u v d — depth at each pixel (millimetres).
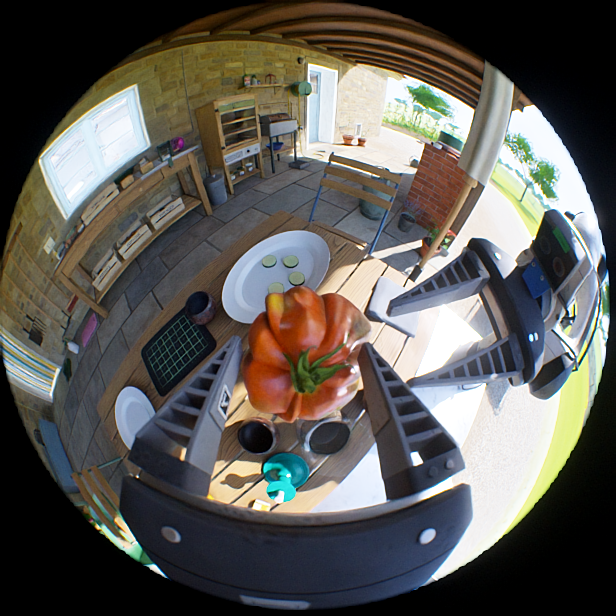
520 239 2308
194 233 1713
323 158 2695
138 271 1502
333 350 103
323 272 521
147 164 869
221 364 86
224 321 481
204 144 1495
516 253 1913
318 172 2347
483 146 262
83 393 791
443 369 81
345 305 133
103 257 1165
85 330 1109
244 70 865
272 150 1986
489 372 69
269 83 1226
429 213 1614
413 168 2917
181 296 517
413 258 1557
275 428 327
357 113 3013
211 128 1228
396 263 1517
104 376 952
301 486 290
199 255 1555
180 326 468
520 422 660
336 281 541
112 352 1075
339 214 1814
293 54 856
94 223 699
